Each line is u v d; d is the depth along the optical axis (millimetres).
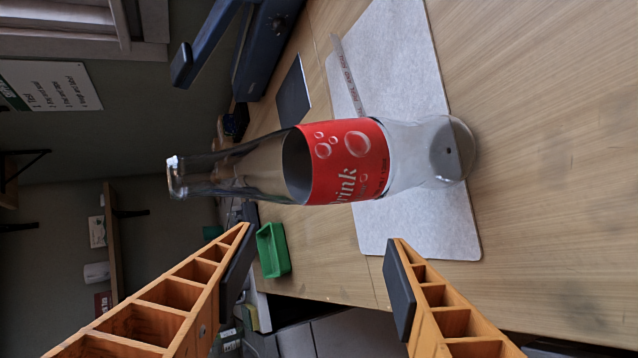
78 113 960
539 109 202
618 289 176
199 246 1612
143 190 1585
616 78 167
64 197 1456
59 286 1365
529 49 204
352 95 372
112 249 1319
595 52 174
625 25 162
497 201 235
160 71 852
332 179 189
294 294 685
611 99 170
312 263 573
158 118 1091
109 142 1185
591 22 174
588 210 185
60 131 1037
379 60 336
